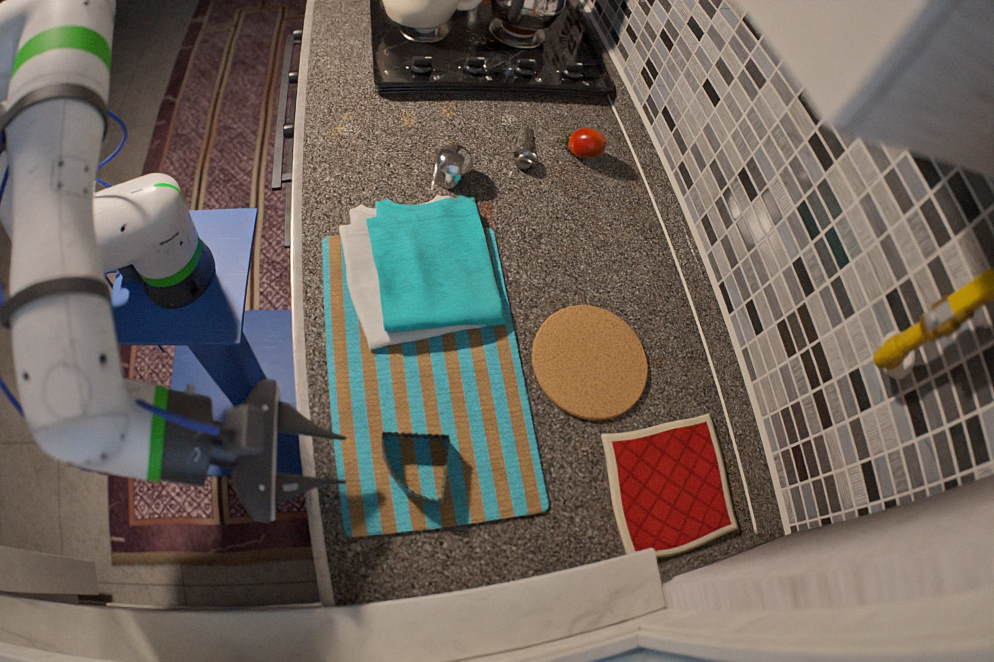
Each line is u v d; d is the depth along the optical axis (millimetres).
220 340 898
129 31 2147
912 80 202
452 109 983
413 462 695
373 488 670
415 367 752
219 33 2209
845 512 585
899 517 422
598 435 766
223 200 1817
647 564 599
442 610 537
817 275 632
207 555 1320
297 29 1112
